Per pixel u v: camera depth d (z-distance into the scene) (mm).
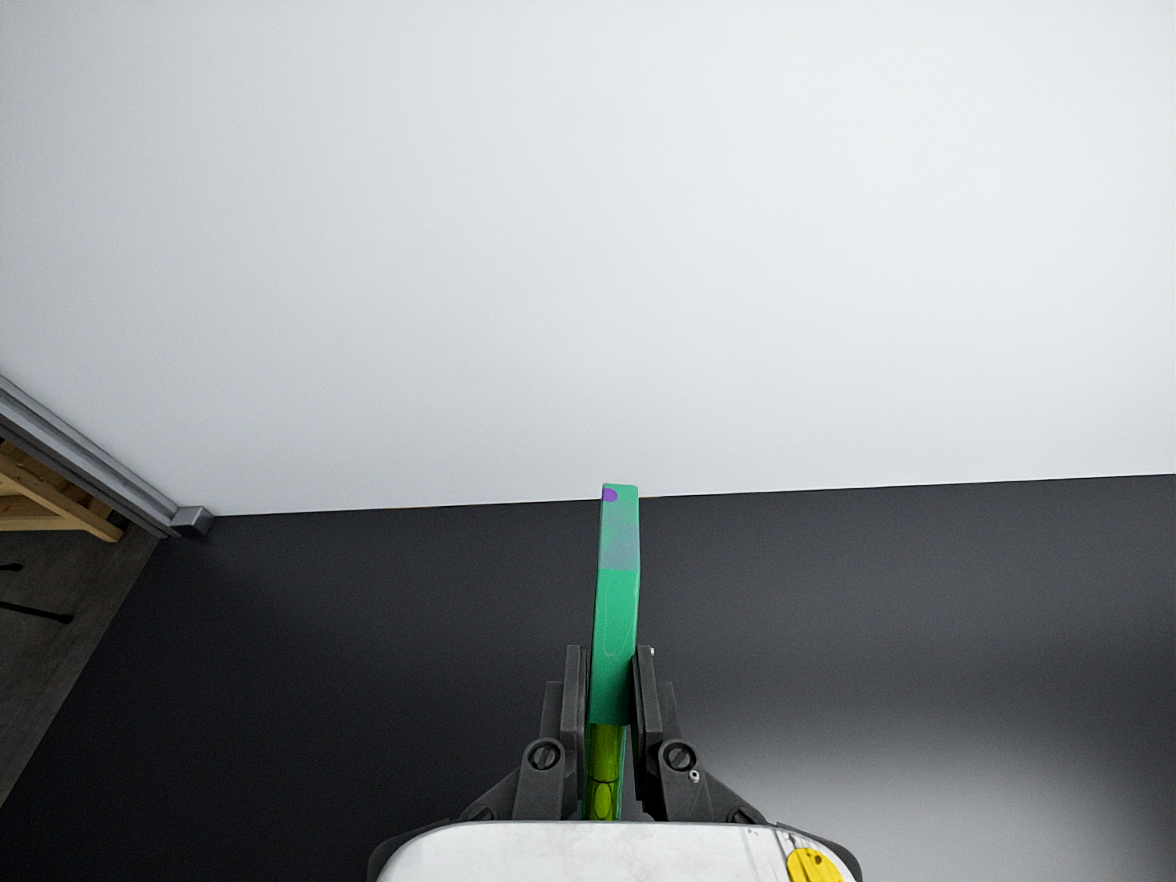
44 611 1378
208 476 564
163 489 583
